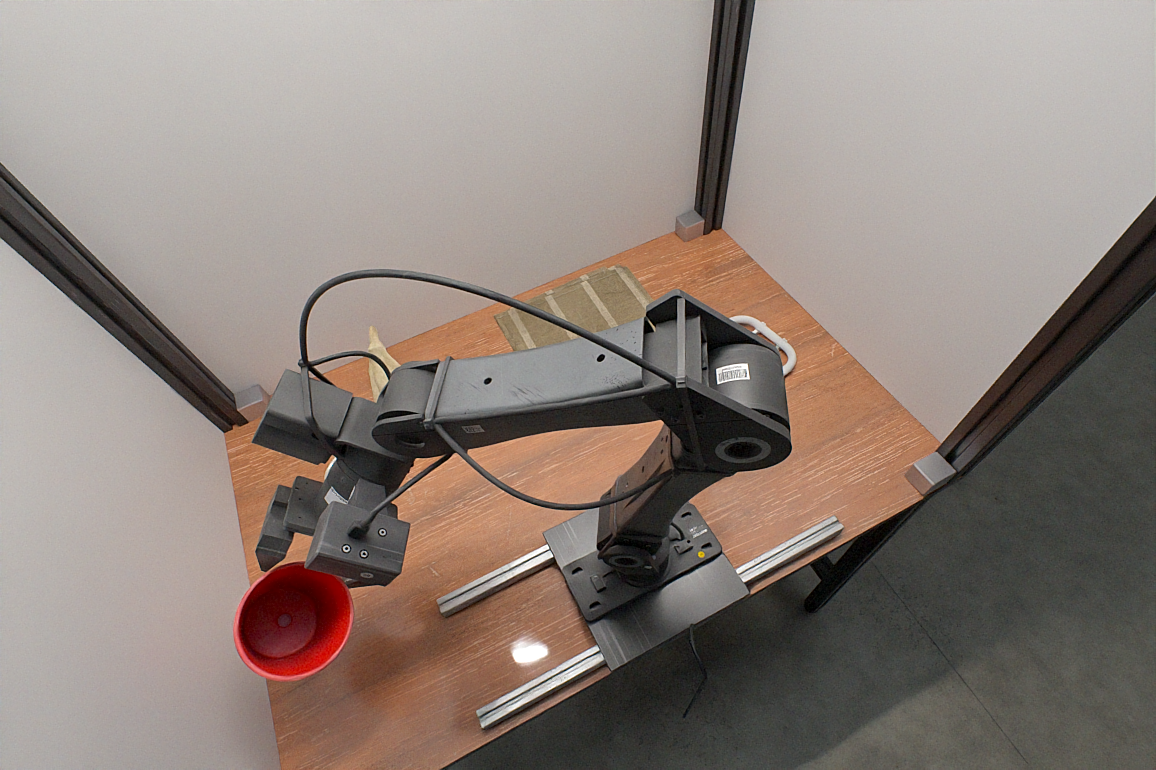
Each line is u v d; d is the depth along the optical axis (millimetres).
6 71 542
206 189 693
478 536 802
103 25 548
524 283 1039
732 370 408
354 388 960
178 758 516
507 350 982
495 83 755
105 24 549
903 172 696
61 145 600
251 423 936
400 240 862
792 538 748
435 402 432
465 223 891
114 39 559
